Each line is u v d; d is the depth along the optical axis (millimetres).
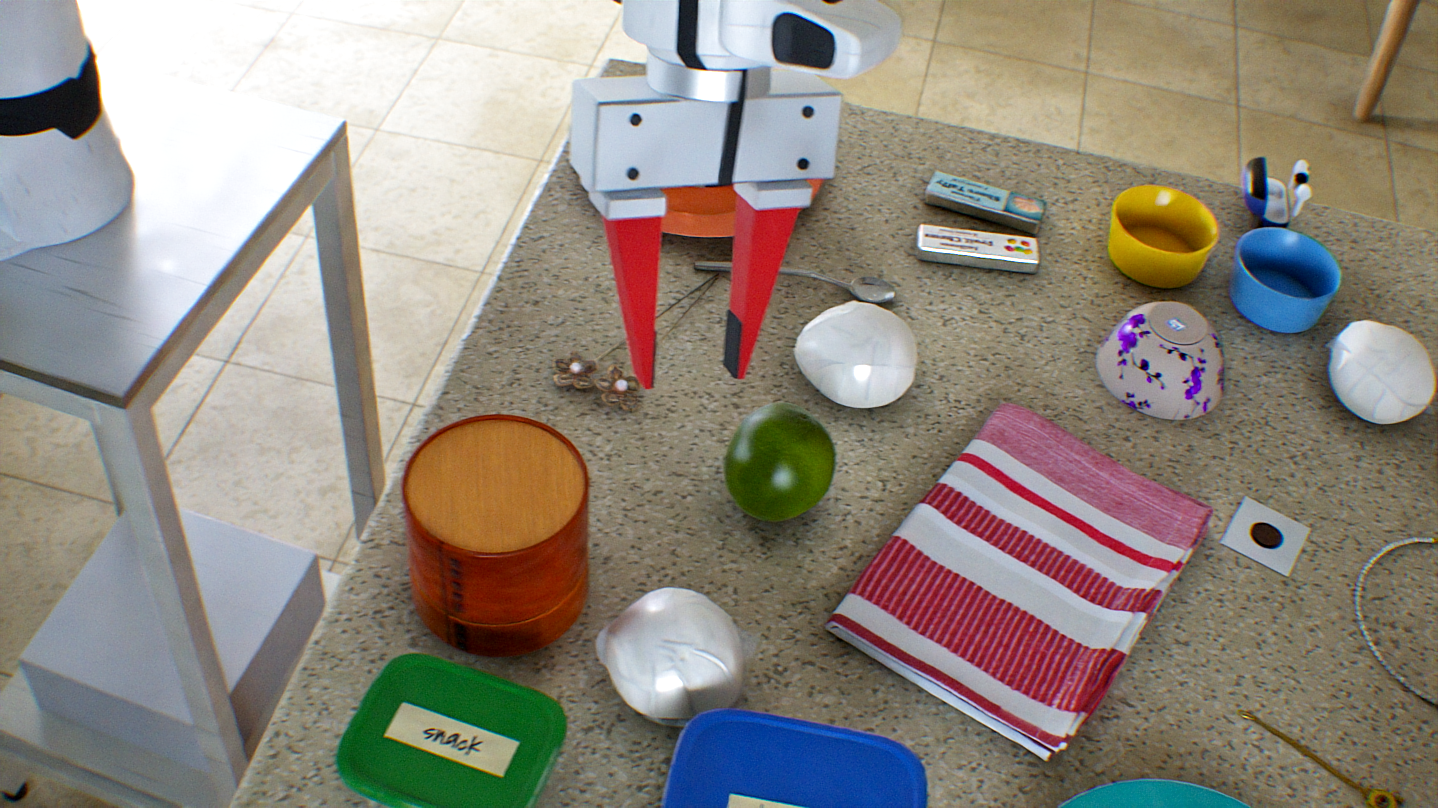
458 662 955
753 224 812
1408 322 1232
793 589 1011
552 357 1140
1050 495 1065
